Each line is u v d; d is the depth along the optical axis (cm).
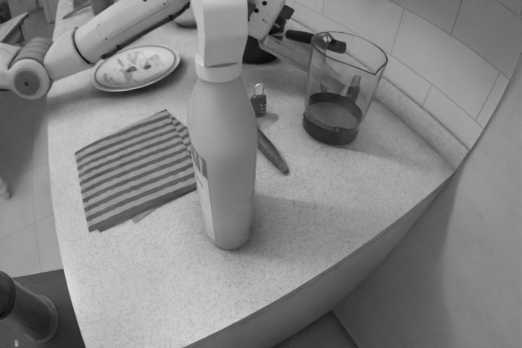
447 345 56.1
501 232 37.9
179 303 30.0
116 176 40.2
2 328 74.7
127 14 39.9
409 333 70.6
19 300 64.7
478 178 40.6
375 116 51.4
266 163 43.1
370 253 47.3
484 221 41.3
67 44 41.0
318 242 35.2
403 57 45.5
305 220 37.2
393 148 46.2
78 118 49.2
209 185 25.3
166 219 36.7
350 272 50.4
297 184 40.8
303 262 33.6
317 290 43.7
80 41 41.2
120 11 39.5
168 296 30.4
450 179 46.3
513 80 28.2
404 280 67.5
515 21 22.8
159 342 27.0
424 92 44.7
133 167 41.4
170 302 30.0
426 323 62.8
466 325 49.3
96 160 42.1
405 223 47.7
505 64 28.0
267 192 39.8
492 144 35.9
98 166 41.3
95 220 35.7
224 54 18.3
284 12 43.1
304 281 32.1
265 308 31.3
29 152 166.3
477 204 42.1
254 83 56.2
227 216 28.5
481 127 36.4
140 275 31.7
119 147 43.9
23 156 163.9
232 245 33.4
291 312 47.5
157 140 45.0
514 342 34.7
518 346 33.3
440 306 56.9
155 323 28.3
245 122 22.2
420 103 46.4
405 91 48.5
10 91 218.9
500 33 26.4
